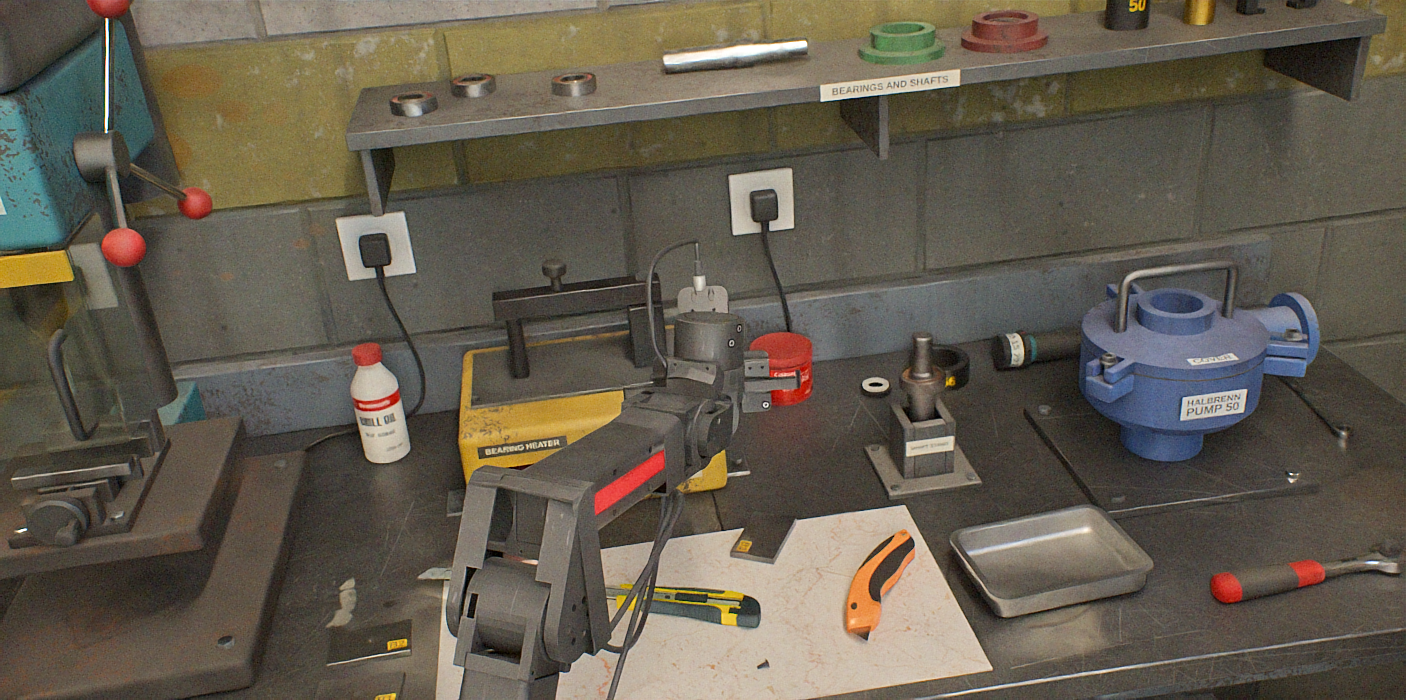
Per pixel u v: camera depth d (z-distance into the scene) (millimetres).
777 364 1607
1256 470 1415
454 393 1674
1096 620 1222
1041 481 1442
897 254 1721
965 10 1587
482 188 1592
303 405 1647
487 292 1651
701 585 1304
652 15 1528
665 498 1088
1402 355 1930
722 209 1652
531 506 836
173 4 1442
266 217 1563
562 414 1411
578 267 1656
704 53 1461
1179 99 1687
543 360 1522
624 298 1451
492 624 814
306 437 1647
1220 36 1445
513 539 845
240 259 1582
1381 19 1463
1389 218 1821
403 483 1528
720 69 1479
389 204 1580
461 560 829
